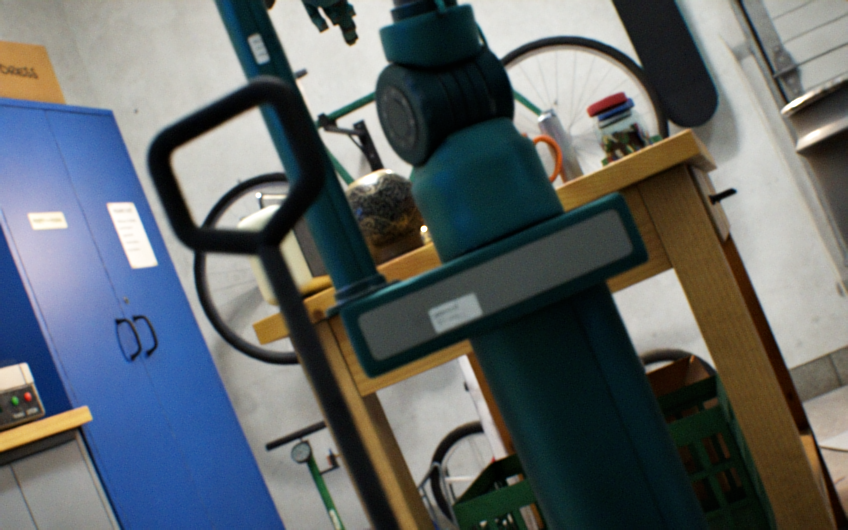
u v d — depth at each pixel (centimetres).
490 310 113.9
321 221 119.3
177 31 432.7
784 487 151.2
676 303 384.8
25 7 419.6
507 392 122.5
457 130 125.3
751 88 372.2
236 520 324.3
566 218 114.9
